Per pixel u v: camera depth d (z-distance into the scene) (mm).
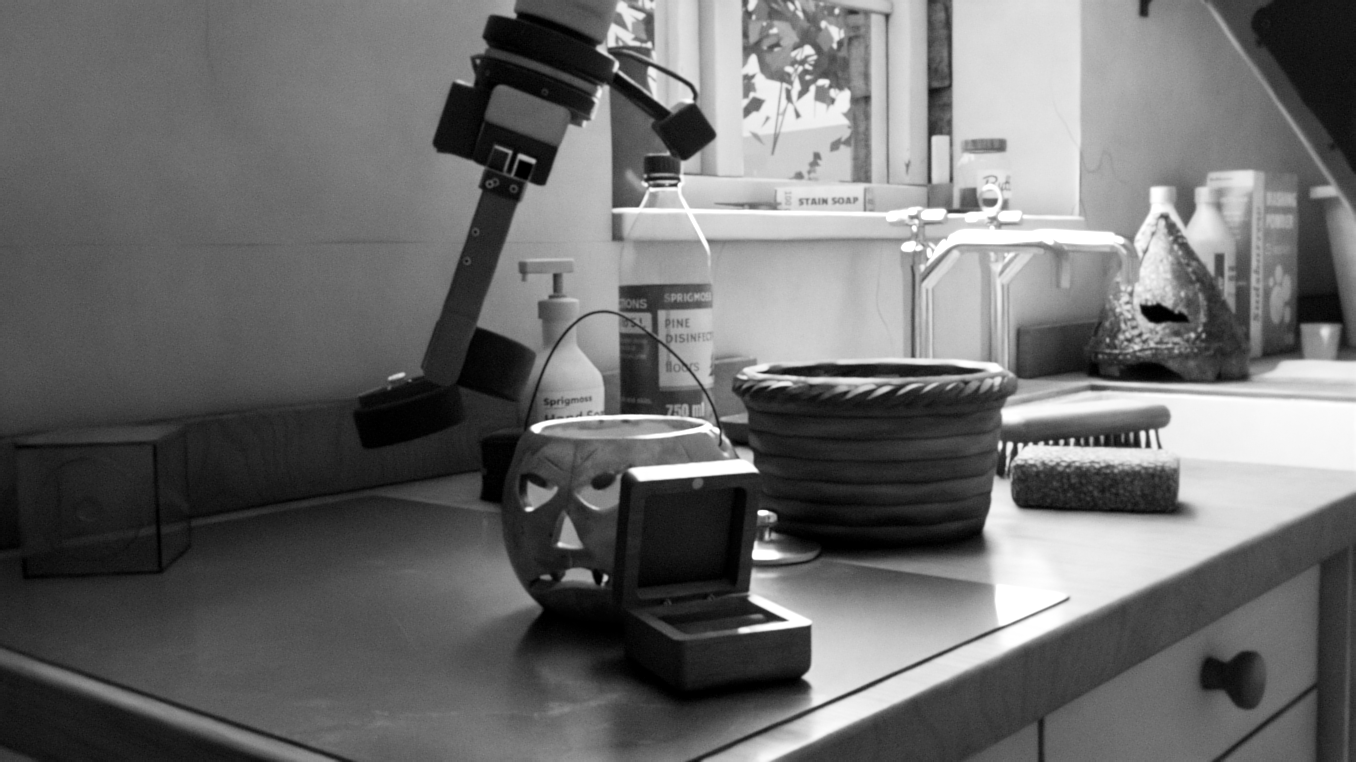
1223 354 1887
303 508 1046
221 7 1045
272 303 1087
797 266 1607
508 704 581
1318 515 989
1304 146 2900
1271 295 2322
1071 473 993
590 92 741
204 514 1030
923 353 1629
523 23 720
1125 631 747
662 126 759
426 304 1200
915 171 2256
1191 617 817
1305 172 2913
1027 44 2167
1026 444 1125
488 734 545
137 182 1003
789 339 1598
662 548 647
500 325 1265
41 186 952
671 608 641
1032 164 2176
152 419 1016
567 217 1322
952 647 655
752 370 961
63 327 966
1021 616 706
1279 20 581
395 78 1166
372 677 621
